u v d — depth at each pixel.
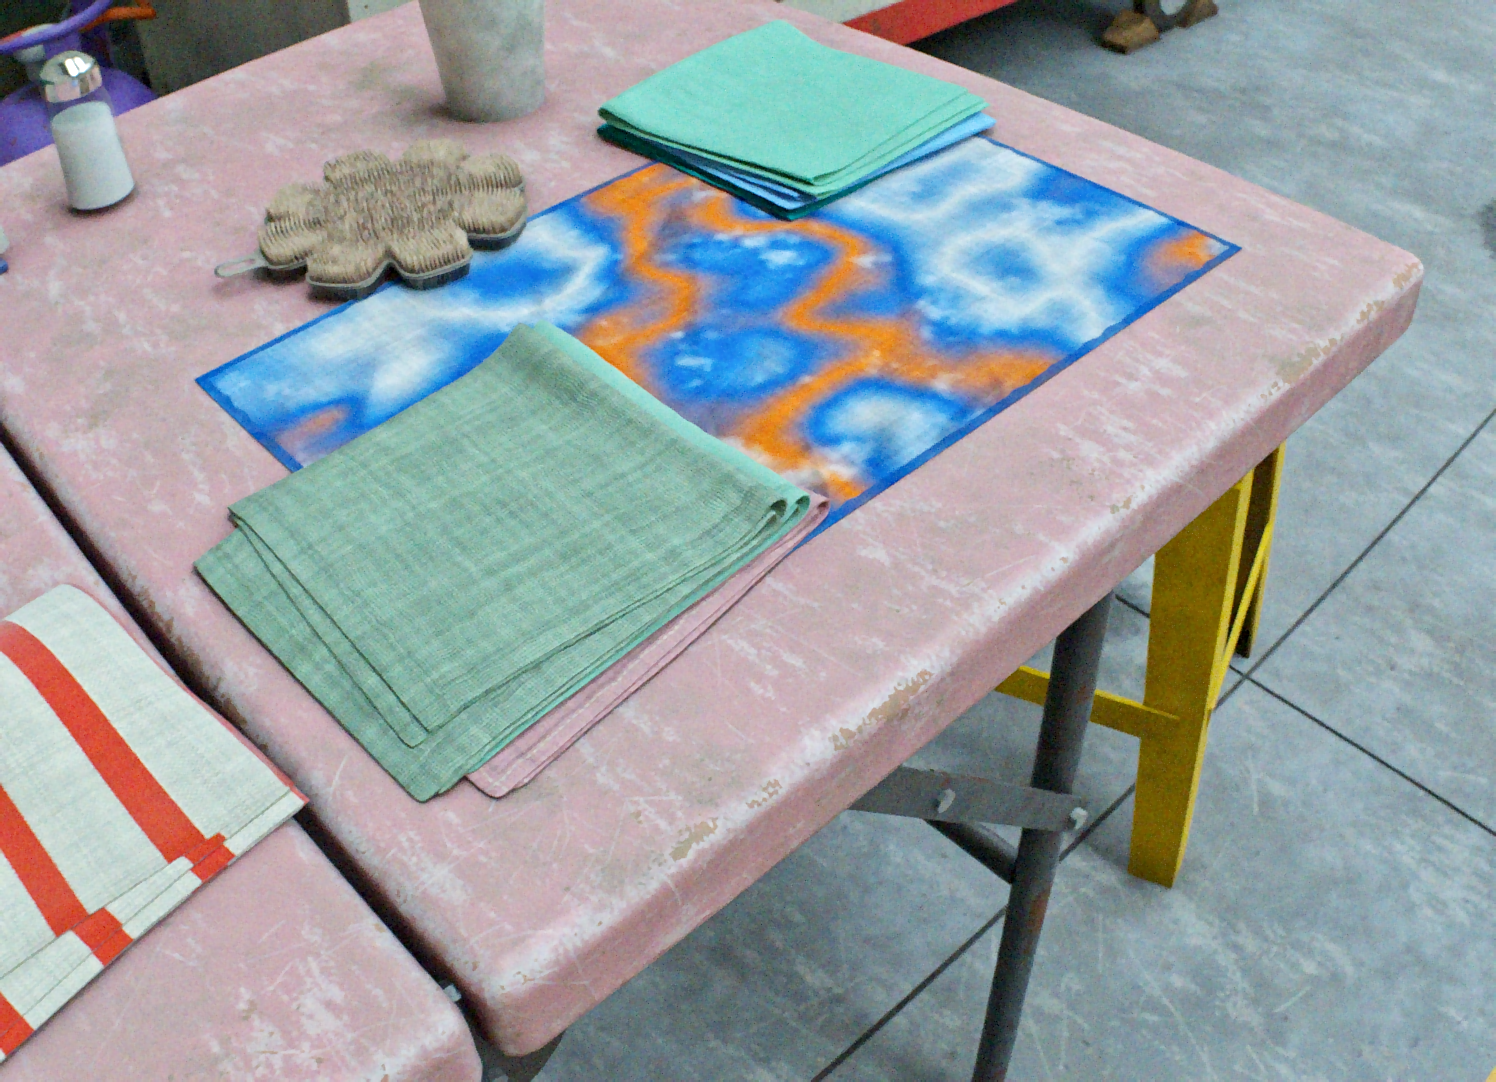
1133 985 1.143
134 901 0.385
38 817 0.402
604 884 0.396
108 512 0.525
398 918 0.400
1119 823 1.269
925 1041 1.116
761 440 0.541
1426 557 1.512
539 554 0.478
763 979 1.166
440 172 0.681
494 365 0.556
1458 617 1.441
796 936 1.197
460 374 0.580
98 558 0.523
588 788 0.421
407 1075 0.358
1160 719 1.112
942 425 0.544
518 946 0.381
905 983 1.157
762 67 0.767
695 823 0.411
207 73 1.758
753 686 0.449
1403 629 1.432
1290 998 1.121
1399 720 1.340
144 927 0.381
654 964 1.180
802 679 0.451
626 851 0.403
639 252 0.648
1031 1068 1.092
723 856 0.416
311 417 0.563
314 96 0.805
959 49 2.567
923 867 1.244
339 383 0.580
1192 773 1.130
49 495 0.556
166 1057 0.354
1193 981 1.141
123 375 0.595
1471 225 2.066
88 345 0.615
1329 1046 1.084
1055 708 0.733
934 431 0.541
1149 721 1.119
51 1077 0.347
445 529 0.489
